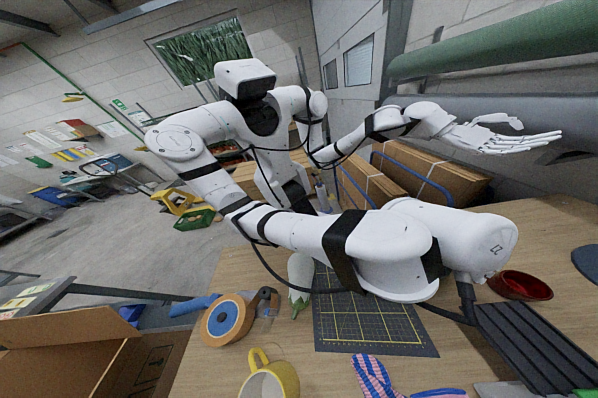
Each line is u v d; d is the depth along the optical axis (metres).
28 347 0.476
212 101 2.652
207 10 1.894
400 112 0.425
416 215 0.163
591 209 0.399
